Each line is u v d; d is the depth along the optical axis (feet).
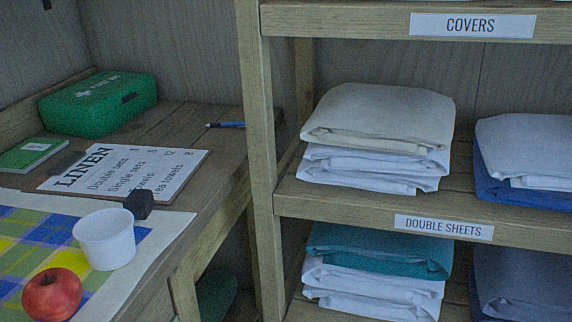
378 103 3.292
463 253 4.267
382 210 2.885
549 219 2.706
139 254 2.474
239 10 2.544
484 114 3.732
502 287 3.278
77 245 2.560
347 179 3.103
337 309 3.730
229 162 3.334
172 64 4.310
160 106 4.345
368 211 2.916
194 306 3.062
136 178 3.157
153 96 4.322
